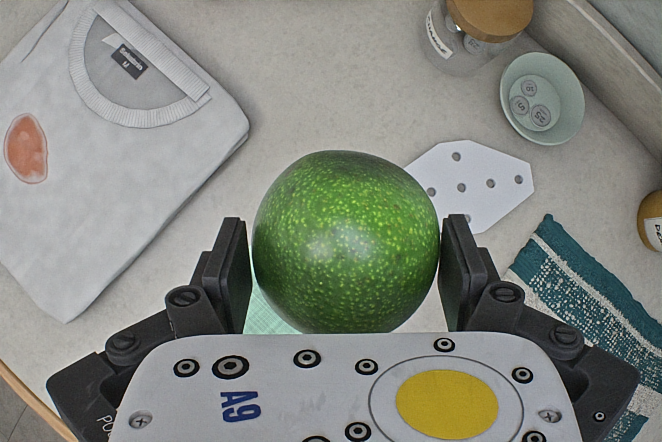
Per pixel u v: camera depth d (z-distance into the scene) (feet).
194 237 1.630
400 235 0.544
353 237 0.535
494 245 1.684
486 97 1.709
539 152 1.710
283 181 0.593
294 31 1.683
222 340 0.410
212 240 1.633
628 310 1.684
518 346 0.390
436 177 1.664
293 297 0.576
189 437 0.314
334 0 1.696
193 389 0.355
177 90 1.548
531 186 1.682
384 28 1.701
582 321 1.675
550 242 1.675
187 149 1.544
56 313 1.495
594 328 1.674
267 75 1.670
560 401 0.334
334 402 0.338
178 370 0.372
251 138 1.656
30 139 1.506
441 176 1.666
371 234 0.536
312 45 1.683
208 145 1.550
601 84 1.644
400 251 0.545
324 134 1.670
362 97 1.684
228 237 0.576
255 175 1.651
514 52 1.724
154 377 0.370
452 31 1.697
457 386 0.348
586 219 1.708
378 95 1.687
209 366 0.378
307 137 1.667
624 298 1.684
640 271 1.713
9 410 4.361
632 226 1.719
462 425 0.314
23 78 1.526
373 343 0.400
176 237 1.627
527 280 1.670
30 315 1.582
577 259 1.677
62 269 1.499
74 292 1.502
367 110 1.682
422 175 1.662
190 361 0.380
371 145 1.677
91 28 1.549
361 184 0.550
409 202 0.559
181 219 1.630
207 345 0.404
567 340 0.441
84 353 1.588
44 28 1.545
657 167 1.739
